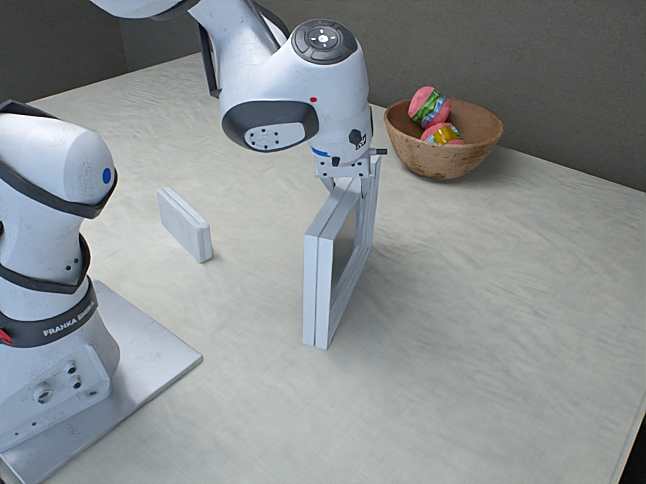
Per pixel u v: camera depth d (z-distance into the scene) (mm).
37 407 729
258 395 795
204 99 1672
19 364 698
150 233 1106
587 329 927
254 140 644
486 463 720
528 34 1389
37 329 692
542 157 1509
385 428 758
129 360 825
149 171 1308
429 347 882
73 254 686
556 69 1384
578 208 1238
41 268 652
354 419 768
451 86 1583
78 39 2322
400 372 839
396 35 1620
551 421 776
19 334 692
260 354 858
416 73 1635
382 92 1739
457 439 748
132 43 2447
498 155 1436
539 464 721
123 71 2548
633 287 1020
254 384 811
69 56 2320
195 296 961
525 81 1446
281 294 972
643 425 1697
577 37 1322
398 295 981
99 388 770
